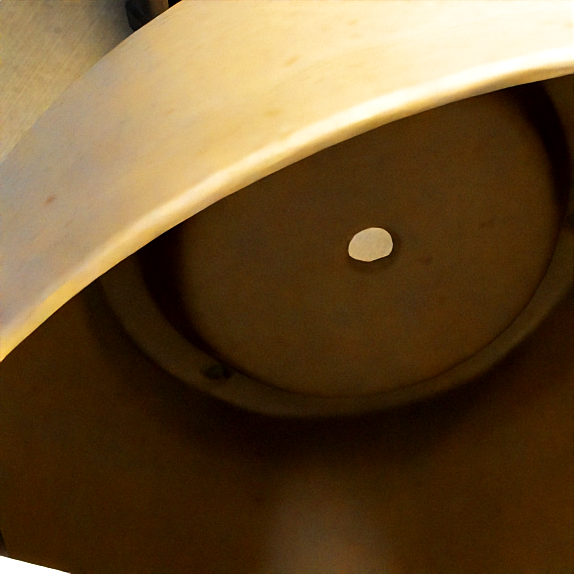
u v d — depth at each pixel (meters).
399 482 0.252
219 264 0.221
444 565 0.247
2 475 0.203
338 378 0.240
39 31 0.496
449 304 0.235
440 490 0.252
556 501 0.246
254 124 0.109
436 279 0.231
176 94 0.125
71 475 0.220
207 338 0.231
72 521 0.218
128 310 0.238
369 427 0.259
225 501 0.242
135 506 0.230
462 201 0.223
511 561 0.245
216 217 0.216
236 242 0.219
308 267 0.225
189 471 0.240
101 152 0.125
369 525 0.250
